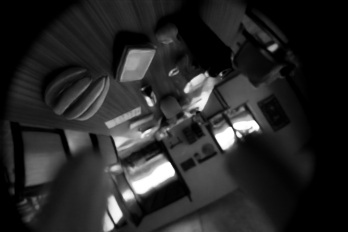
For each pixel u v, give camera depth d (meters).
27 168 0.663
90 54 0.330
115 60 0.394
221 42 0.339
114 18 0.277
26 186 0.645
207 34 0.342
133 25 0.317
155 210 4.116
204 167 3.960
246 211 2.603
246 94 3.871
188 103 1.044
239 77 3.931
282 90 3.685
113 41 0.331
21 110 0.350
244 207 2.767
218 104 3.996
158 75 0.587
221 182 3.854
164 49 0.456
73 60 0.318
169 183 7.759
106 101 0.563
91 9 0.233
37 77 0.298
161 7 0.304
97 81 0.361
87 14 0.238
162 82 0.660
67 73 0.319
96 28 0.277
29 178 0.657
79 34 0.268
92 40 0.299
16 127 0.660
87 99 0.361
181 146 4.108
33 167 0.696
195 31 0.352
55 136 0.905
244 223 2.316
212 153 3.906
